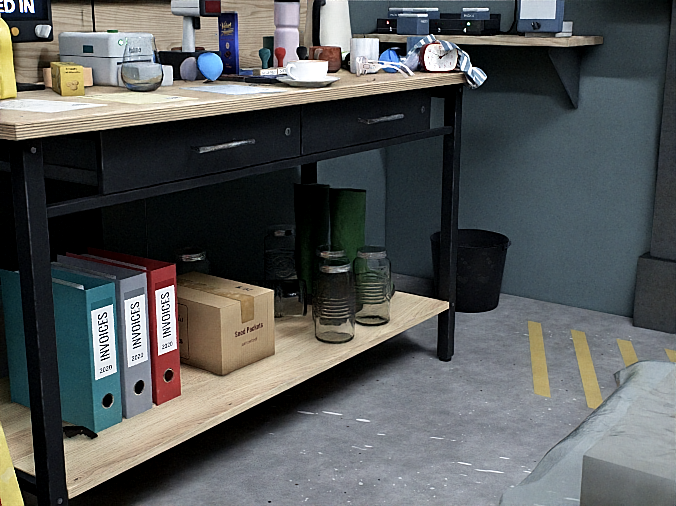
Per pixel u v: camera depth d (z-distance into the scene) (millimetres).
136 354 2116
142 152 1853
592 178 3433
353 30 3615
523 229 3631
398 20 3461
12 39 2142
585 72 3370
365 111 2451
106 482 2260
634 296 3430
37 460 1786
